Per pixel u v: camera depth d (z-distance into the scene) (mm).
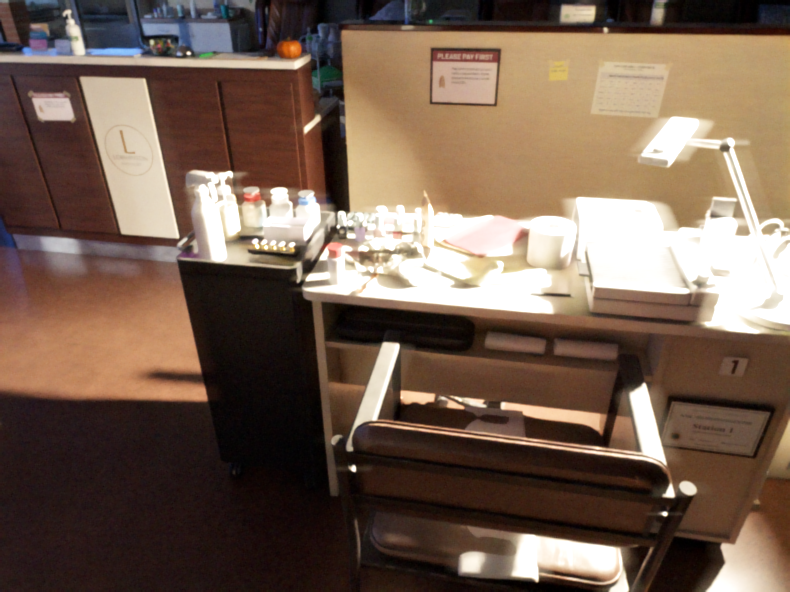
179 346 2564
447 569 1203
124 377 2386
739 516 1588
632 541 988
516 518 1014
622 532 988
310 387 1687
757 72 2407
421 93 2706
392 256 1517
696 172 2648
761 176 2604
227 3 6507
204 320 1609
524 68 2569
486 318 1561
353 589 1219
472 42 2557
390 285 1470
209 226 1497
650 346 1477
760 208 2673
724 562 1651
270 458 1841
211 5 6551
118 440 2084
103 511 1825
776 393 1391
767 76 2407
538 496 970
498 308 1374
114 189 3046
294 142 2726
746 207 1277
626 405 1614
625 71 2497
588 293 1373
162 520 1794
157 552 1700
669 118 2557
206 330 1626
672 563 1650
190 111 2748
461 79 2633
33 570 1656
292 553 1692
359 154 2911
